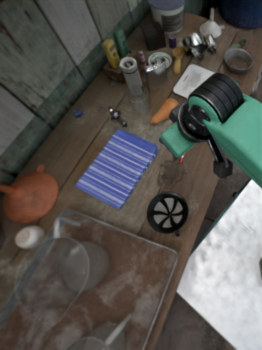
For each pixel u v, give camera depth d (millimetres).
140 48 953
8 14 502
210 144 336
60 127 756
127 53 846
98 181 689
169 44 956
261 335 712
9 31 518
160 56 932
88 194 678
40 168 686
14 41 538
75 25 697
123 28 938
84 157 724
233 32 1073
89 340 531
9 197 581
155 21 965
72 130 758
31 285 560
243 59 992
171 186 724
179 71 904
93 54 826
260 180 269
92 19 767
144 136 784
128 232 614
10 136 621
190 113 285
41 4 567
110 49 740
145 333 551
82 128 766
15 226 614
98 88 842
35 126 692
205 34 1026
